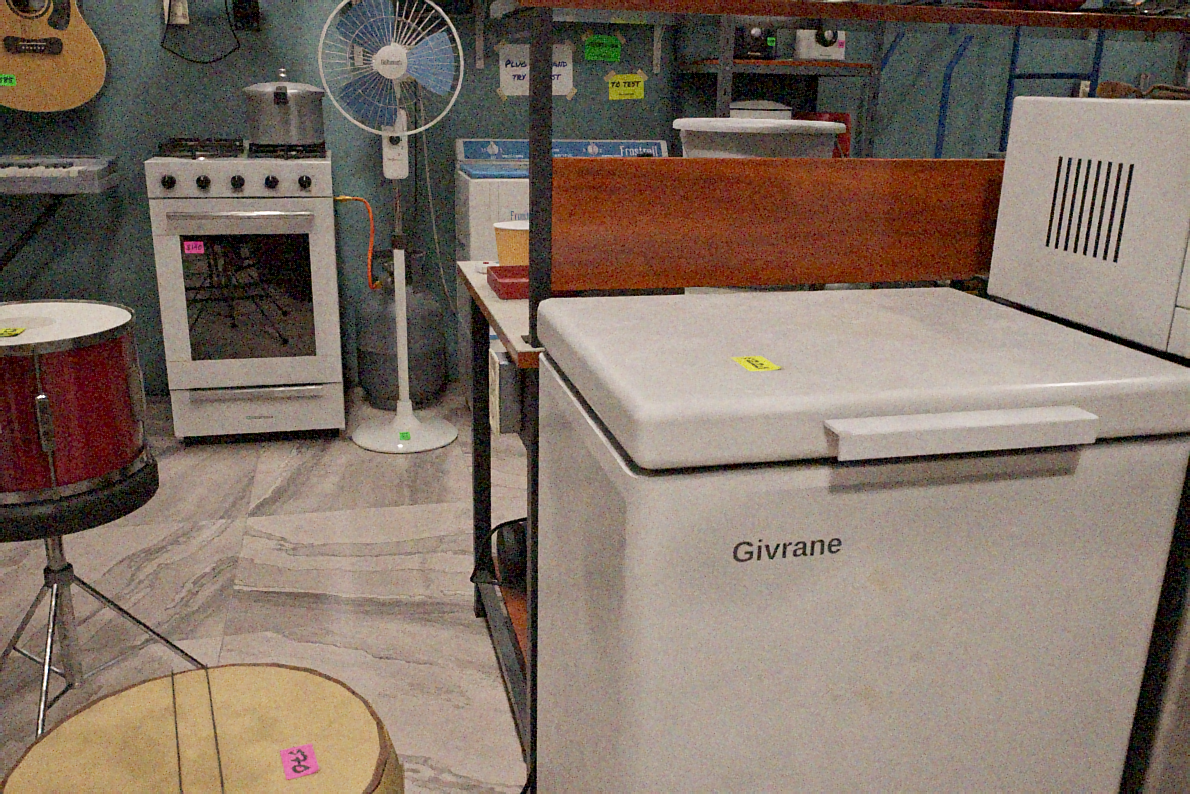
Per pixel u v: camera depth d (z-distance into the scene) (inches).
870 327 42.71
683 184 51.78
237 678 36.84
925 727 38.16
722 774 36.54
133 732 33.68
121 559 93.11
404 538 98.63
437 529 100.77
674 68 143.80
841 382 34.57
